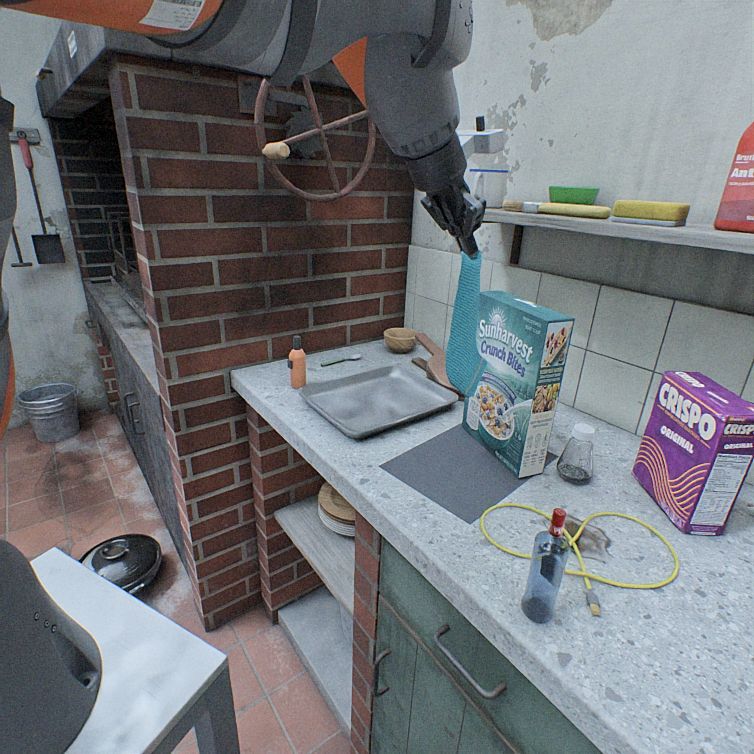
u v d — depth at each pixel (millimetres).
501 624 572
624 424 1022
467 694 718
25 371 2591
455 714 753
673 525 743
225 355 1236
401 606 823
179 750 1211
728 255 819
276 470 1341
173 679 568
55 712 489
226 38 343
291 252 1248
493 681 655
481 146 615
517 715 628
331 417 971
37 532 1906
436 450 922
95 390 2838
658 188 886
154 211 1023
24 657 467
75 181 2337
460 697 731
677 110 836
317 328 1379
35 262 2454
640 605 600
